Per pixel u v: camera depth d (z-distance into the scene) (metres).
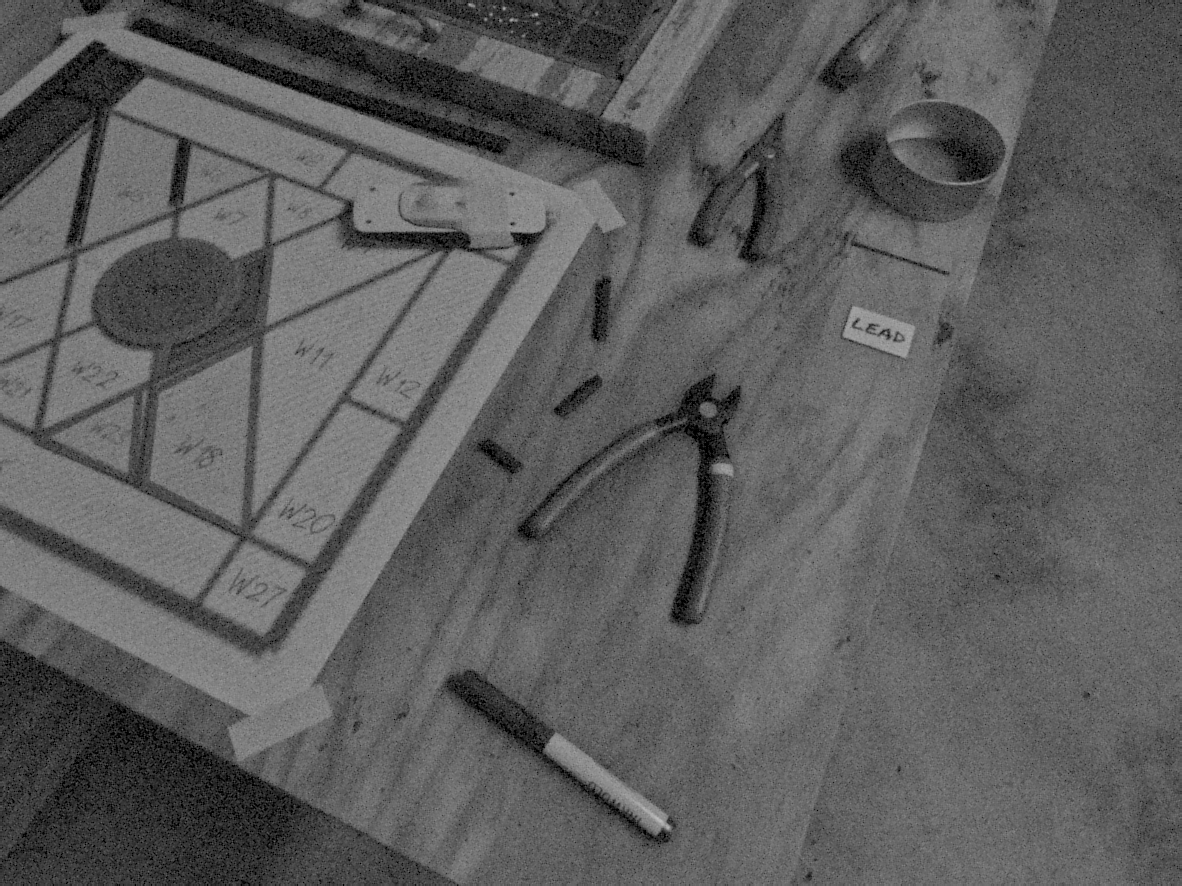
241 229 0.597
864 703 1.253
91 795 1.166
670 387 0.543
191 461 0.508
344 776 0.426
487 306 0.570
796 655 0.461
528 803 0.422
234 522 0.490
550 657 0.457
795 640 0.465
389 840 0.412
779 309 0.575
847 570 0.486
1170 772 1.218
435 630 0.463
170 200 0.600
